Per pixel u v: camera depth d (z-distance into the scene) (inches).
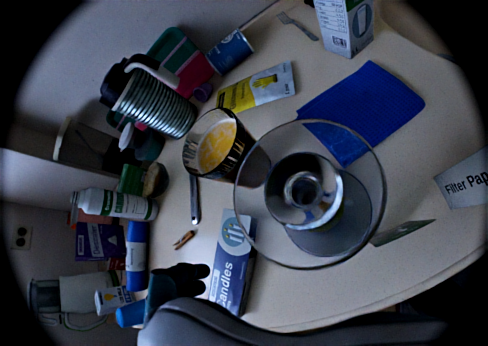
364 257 6.48
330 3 5.75
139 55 8.96
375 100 7.02
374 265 6.14
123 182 17.44
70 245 21.05
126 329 21.29
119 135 20.77
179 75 16.20
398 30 10.51
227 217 10.11
